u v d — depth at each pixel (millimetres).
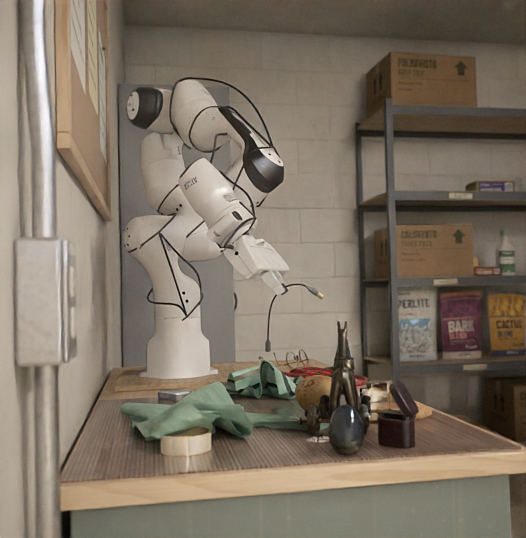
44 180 604
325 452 828
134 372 1622
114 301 2137
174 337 1500
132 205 2565
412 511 806
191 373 1496
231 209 1234
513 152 3979
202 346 1536
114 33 2463
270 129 3704
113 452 854
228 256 1171
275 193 3696
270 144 1323
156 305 1527
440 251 3400
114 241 2203
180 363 1493
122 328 2542
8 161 563
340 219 3761
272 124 3707
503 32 3805
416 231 3383
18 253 573
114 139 2323
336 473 774
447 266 3402
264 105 3702
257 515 770
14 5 601
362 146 3801
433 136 3872
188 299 1514
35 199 603
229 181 1303
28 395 634
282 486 762
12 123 582
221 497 749
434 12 3501
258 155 1281
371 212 3797
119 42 2900
